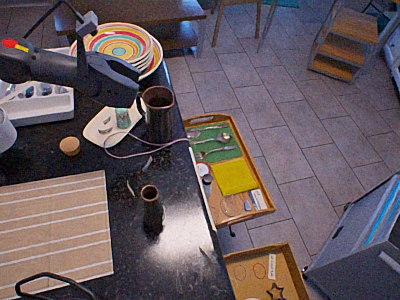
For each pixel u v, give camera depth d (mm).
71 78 513
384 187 1384
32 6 2743
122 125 795
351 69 2644
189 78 2365
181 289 585
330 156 2039
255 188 1060
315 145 2085
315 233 1661
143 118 855
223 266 627
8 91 819
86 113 840
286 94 2396
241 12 3170
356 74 2483
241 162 1112
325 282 1326
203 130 1197
